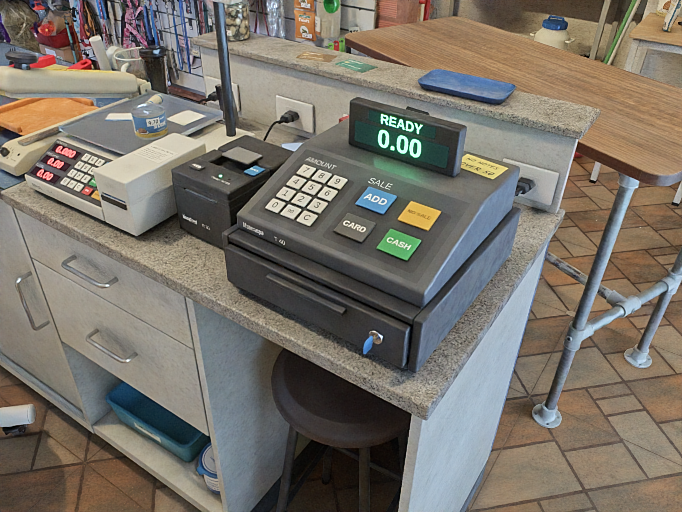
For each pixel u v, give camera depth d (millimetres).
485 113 1148
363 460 1149
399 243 818
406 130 909
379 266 804
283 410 1106
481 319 924
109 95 1421
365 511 1220
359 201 882
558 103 1169
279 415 1473
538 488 1704
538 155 1144
